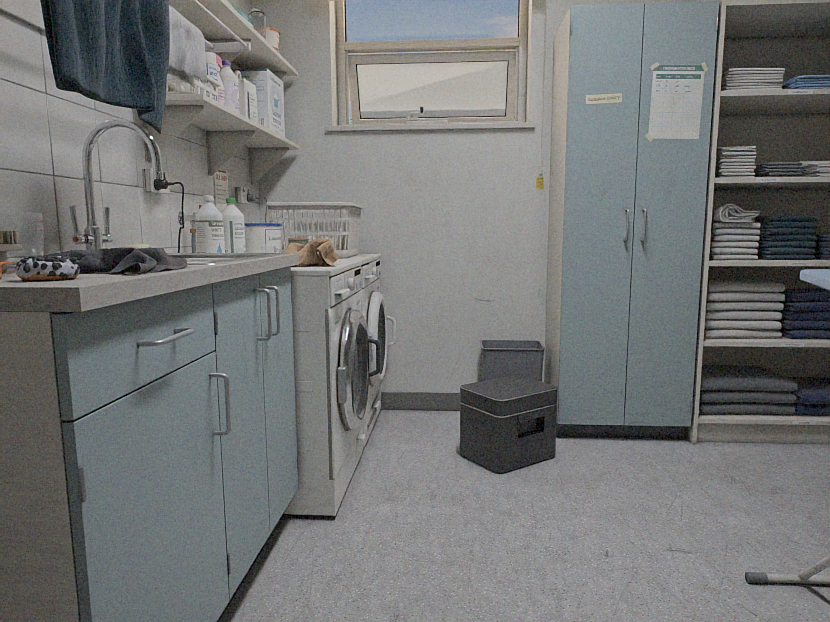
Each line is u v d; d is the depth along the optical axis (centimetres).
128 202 185.5
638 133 249.2
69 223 157.3
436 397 316.2
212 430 125.5
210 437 124.5
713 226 260.4
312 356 189.6
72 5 91.6
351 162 302.1
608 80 246.7
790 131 285.1
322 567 170.3
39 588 83.8
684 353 261.1
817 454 253.7
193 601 116.9
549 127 292.9
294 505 197.6
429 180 300.7
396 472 236.7
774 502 209.5
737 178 249.1
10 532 82.8
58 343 78.4
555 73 281.0
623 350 262.8
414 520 197.6
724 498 212.7
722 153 253.6
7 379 79.5
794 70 281.0
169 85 190.3
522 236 301.6
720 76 243.4
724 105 263.5
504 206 300.0
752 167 253.9
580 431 276.6
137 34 107.1
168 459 106.3
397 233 305.8
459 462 246.6
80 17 92.7
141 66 107.6
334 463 194.5
